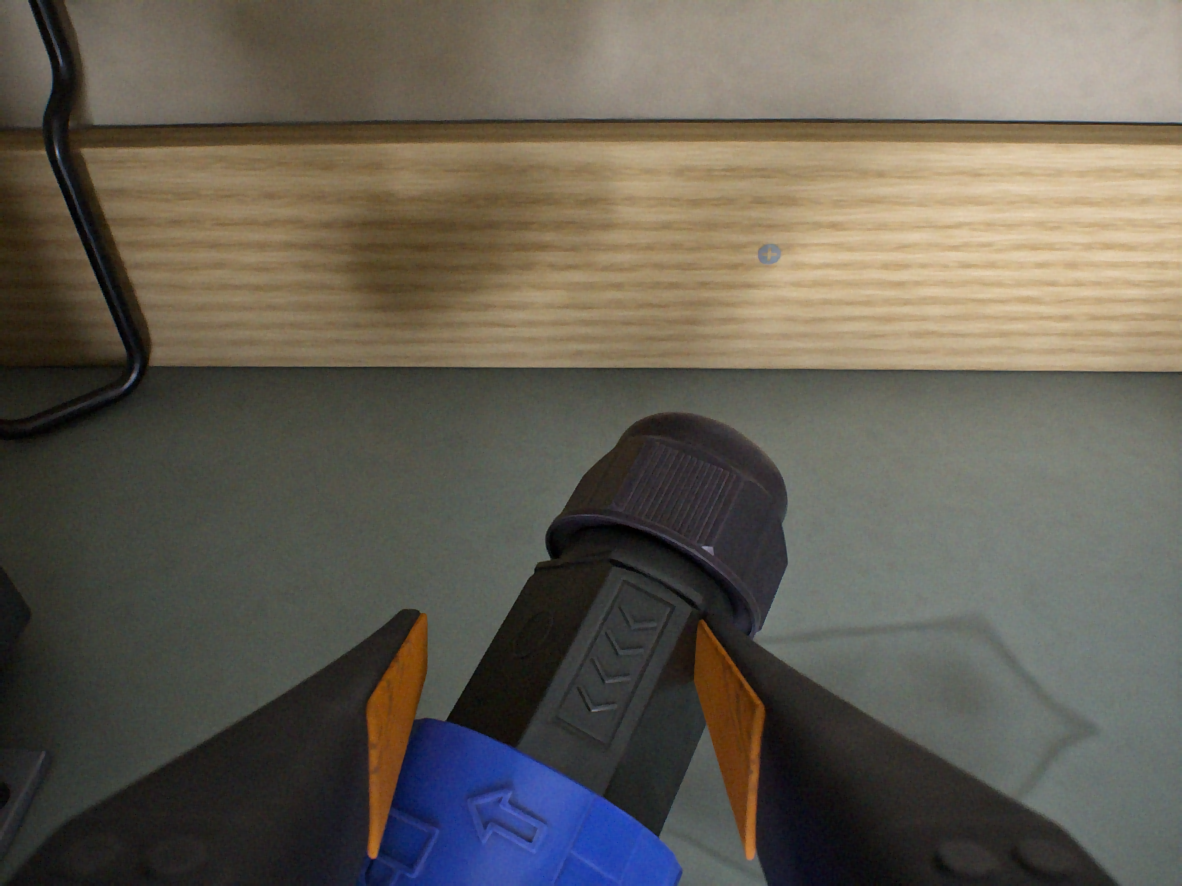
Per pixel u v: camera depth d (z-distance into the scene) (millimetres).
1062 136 283
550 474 298
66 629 252
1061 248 302
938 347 330
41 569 269
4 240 312
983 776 214
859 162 285
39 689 237
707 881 197
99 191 299
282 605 258
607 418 320
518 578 264
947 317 322
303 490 294
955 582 260
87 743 224
